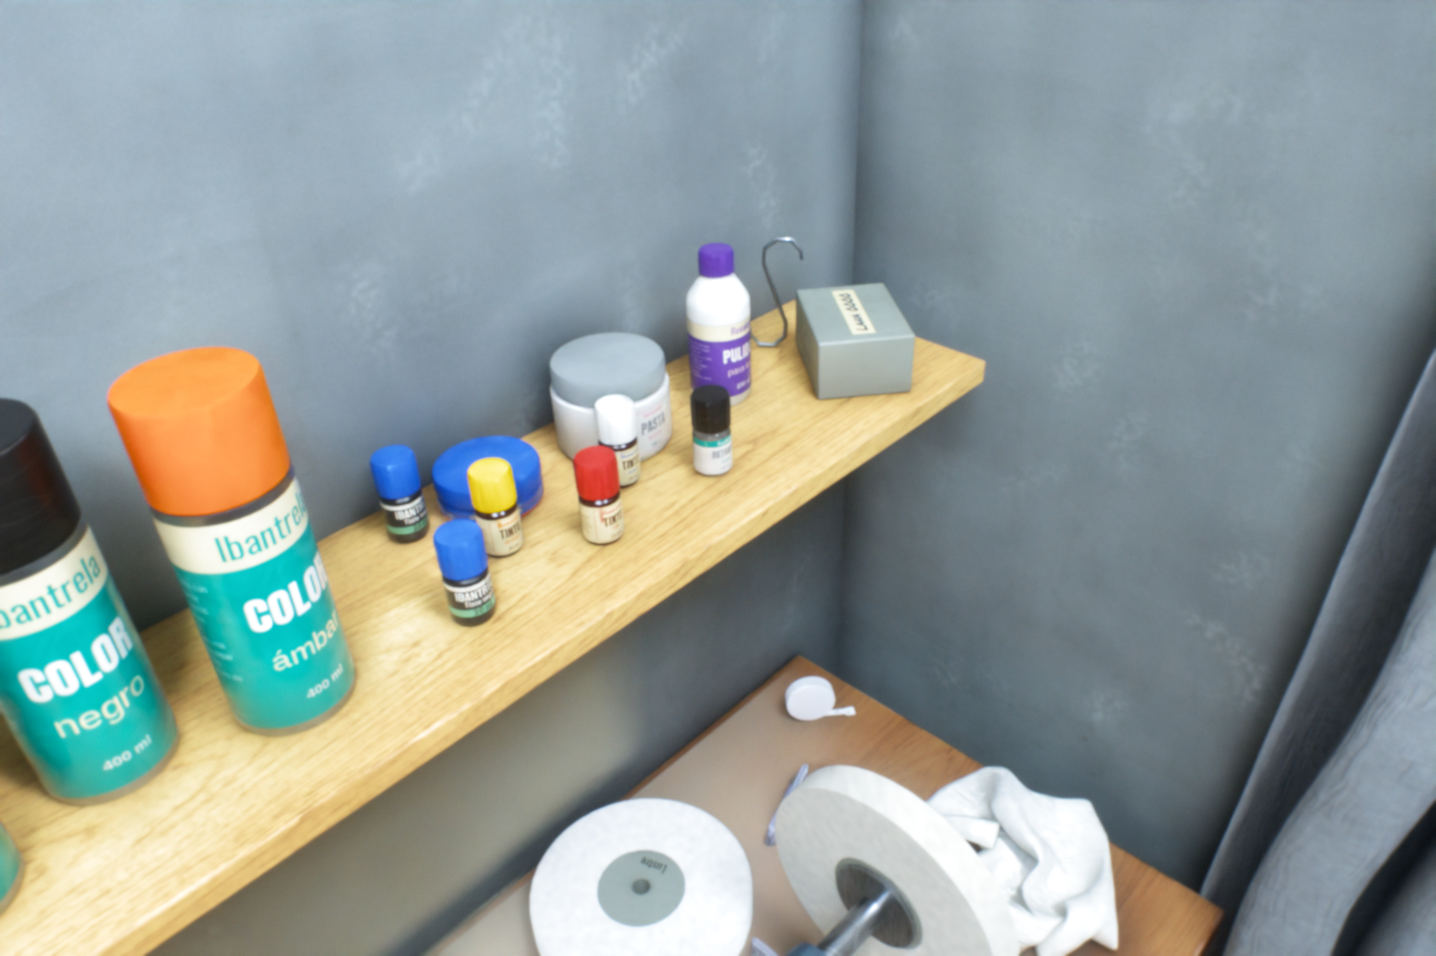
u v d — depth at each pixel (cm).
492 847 98.0
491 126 69.9
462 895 97.4
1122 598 100.1
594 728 102.6
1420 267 71.4
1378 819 76.0
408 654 62.5
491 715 60.7
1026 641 111.0
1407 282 72.3
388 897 90.2
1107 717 107.8
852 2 91.1
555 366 76.8
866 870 78.1
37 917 49.1
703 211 87.3
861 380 84.2
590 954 92.3
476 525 62.3
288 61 59.1
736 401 84.4
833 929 77.1
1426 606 67.8
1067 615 105.7
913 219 98.1
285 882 81.2
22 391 55.5
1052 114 84.6
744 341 82.1
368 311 68.4
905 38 90.7
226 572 51.2
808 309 86.9
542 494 74.6
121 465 60.6
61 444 57.8
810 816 80.8
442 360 74.0
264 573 52.1
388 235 67.4
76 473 59.0
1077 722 111.0
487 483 66.2
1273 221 76.6
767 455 78.6
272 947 82.7
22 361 55.0
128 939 48.5
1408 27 66.2
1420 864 78.7
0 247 52.4
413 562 69.7
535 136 72.7
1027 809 103.0
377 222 66.6
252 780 55.2
